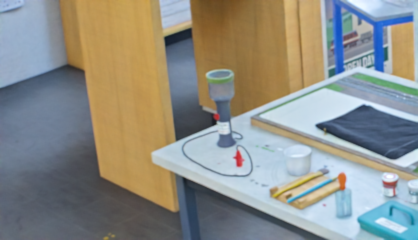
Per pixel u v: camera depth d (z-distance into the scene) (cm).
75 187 410.8
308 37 411.4
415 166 229.9
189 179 248.8
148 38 361.6
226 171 236.4
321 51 419.2
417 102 262.7
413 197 217.9
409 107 261.2
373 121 251.1
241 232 372.9
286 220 219.1
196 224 256.1
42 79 529.0
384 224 205.6
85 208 393.7
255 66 422.5
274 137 253.0
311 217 214.9
